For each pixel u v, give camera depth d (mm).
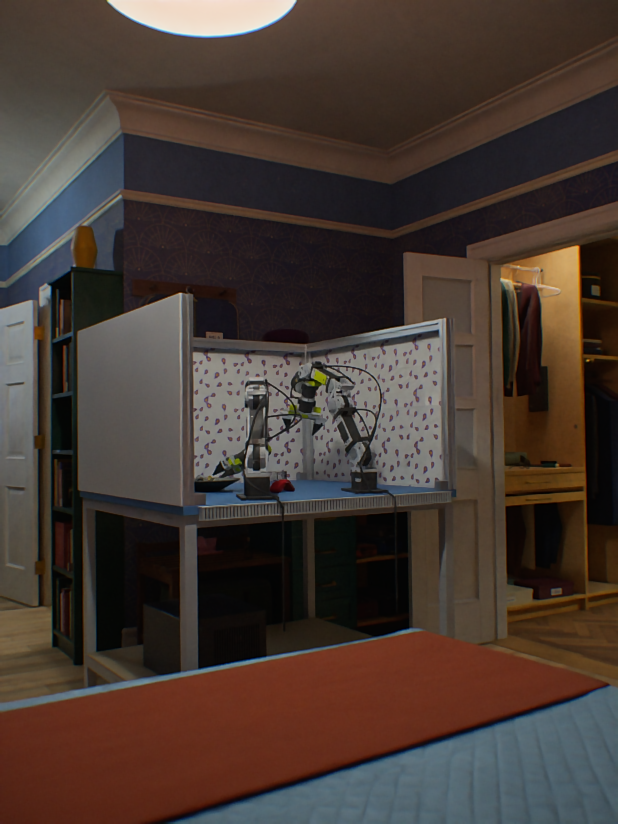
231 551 4238
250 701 1511
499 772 1125
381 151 4897
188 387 2546
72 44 3535
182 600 2540
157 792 1125
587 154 3823
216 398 3750
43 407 5469
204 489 3127
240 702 1506
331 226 4838
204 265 4406
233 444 3791
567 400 5223
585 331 5677
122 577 4127
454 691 1554
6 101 4122
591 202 3802
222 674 1686
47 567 5434
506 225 4265
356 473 3024
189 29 2339
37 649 4293
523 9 3287
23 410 5522
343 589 4247
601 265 5564
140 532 4168
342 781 1186
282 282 4664
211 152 4451
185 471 2524
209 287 4400
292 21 3365
